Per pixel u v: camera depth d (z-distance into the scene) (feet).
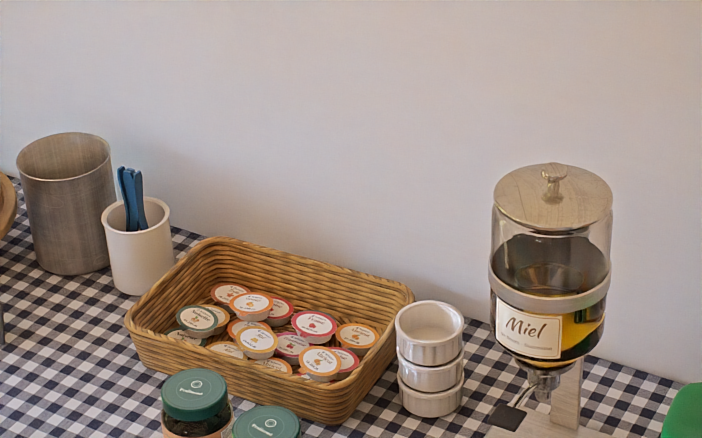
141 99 5.918
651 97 4.653
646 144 4.756
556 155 4.970
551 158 4.988
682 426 4.238
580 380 4.780
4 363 5.416
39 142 5.894
